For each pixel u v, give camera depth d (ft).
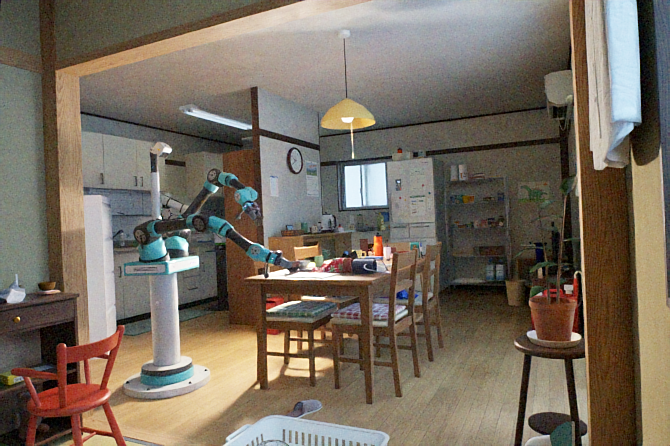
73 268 8.252
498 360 10.675
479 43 12.157
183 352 12.553
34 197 8.070
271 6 6.181
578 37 4.644
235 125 19.835
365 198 23.740
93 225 12.199
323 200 24.329
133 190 18.161
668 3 2.865
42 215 8.186
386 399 8.660
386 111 19.414
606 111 3.213
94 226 12.206
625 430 4.522
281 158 16.314
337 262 9.621
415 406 8.275
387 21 10.570
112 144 17.031
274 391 9.330
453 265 21.388
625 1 3.018
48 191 8.208
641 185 3.748
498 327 13.810
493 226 19.843
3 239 7.579
